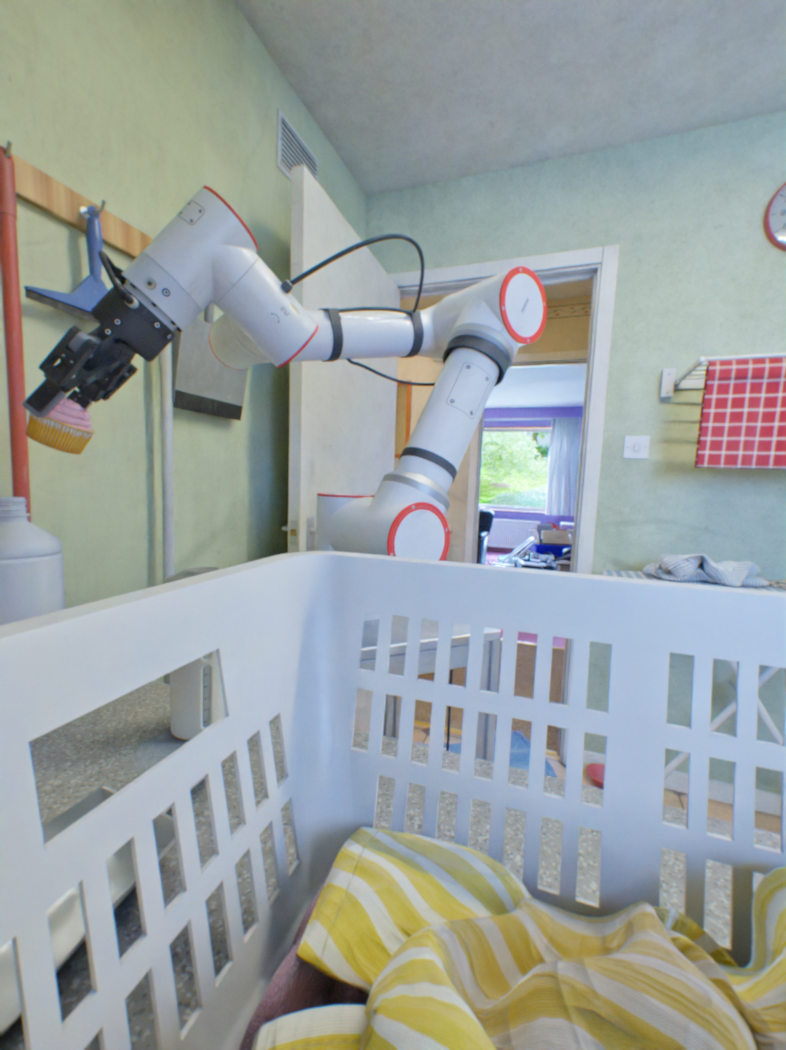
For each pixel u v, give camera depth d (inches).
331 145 69.45
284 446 63.19
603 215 69.15
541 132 65.61
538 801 10.85
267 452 59.75
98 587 39.40
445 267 77.13
